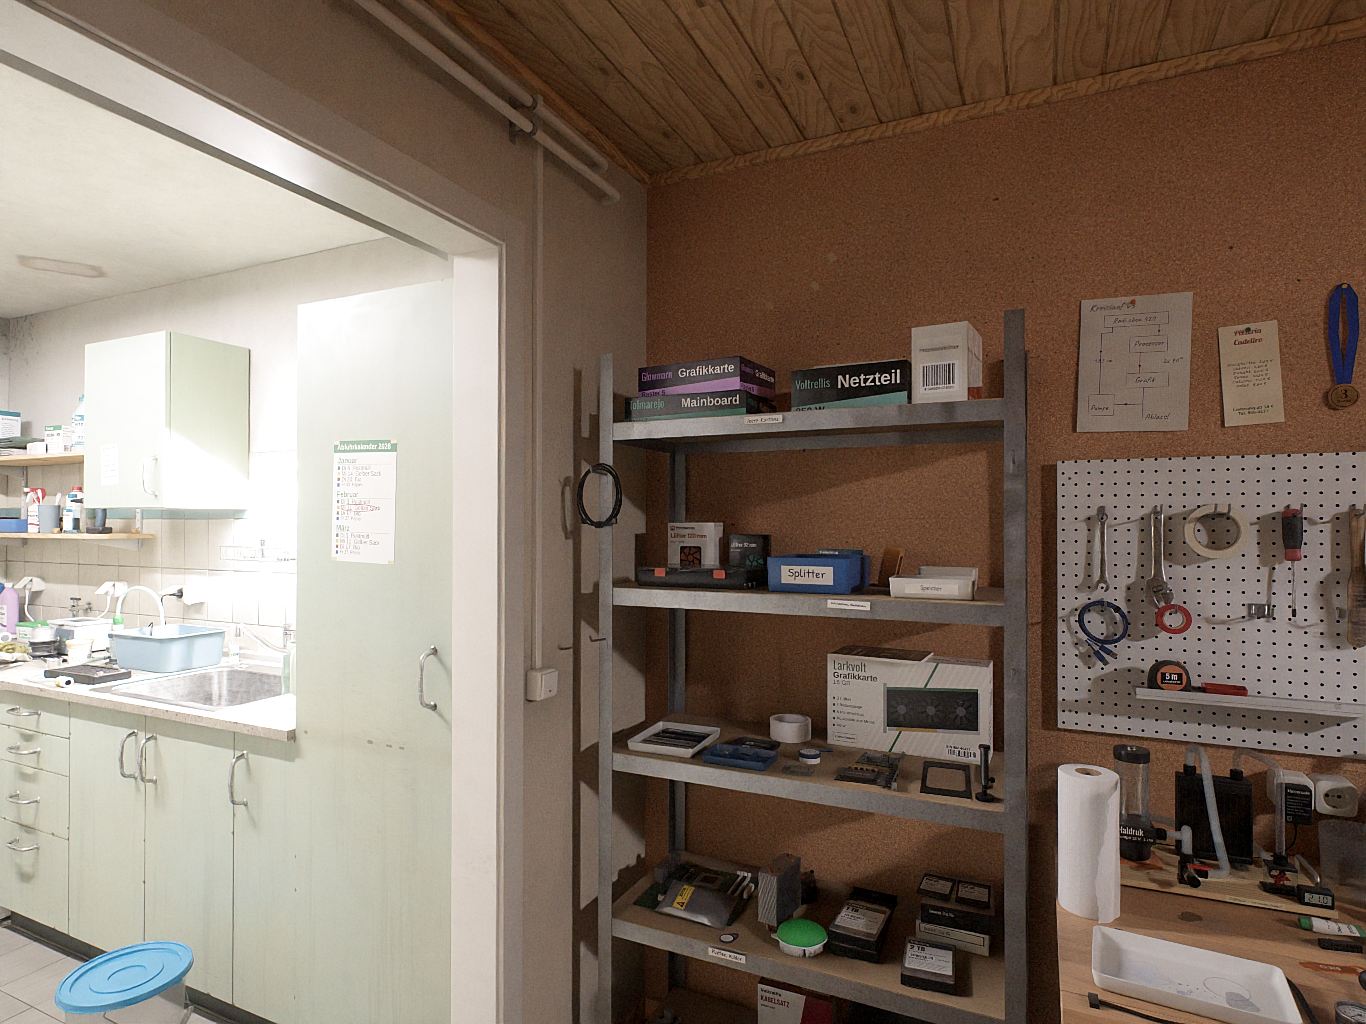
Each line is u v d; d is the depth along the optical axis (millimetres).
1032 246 1755
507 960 1594
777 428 1582
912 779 1565
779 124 1886
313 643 1916
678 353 2144
